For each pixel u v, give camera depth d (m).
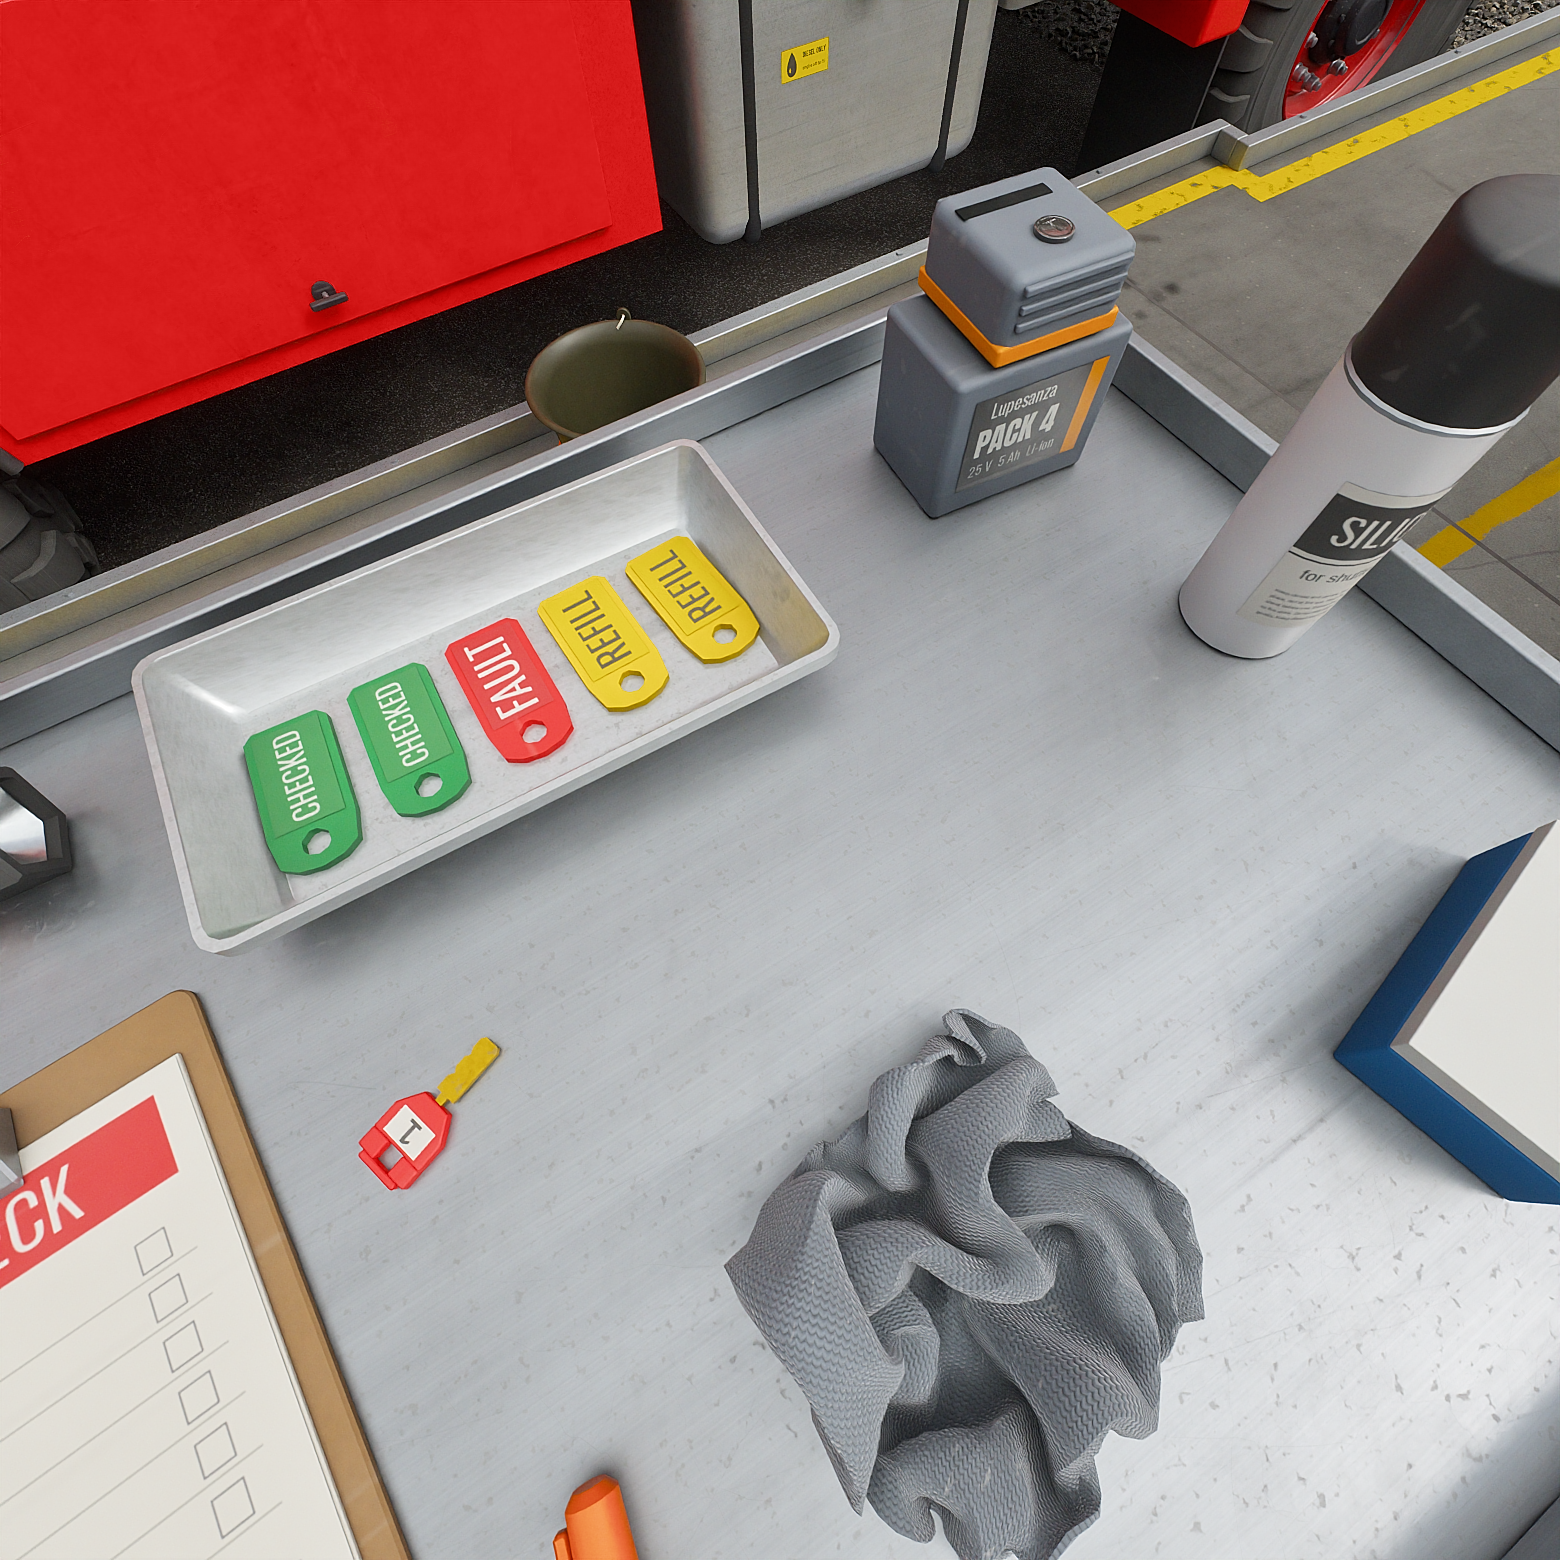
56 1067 0.276
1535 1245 0.248
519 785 0.321
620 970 0.291
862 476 0.400
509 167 1.325
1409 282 0.226
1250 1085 0.270
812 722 0.337
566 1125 0.268
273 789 0.317
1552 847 0.265
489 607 0.362
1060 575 0.370
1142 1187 0.231
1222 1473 0.225
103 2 0.961
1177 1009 0.282
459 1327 0.243
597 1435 0.231
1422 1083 0.246
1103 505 0.389
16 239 1.079
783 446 0.410
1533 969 0.248
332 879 0.305
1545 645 1.358
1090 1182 0.232
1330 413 0.258
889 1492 0.199
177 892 0.308
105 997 0.290
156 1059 0.276
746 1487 0.226
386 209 1.279
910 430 0.366
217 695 0.331
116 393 1.276
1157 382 0.401
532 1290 0.247
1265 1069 0.273
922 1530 0.197
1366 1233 0.251
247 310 1.284
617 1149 0.265
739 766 0.328
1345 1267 0.247
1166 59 2.128
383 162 1.229
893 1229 0.217
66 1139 0.263
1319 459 0.266
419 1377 0.238
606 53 1.289
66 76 0.990
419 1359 0.240
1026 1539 0.195
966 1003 0.284
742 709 0.340
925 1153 0.233
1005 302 0.295
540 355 1.377
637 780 0.326
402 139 1.219
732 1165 0.262
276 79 1.093
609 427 0.383
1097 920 0.297
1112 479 0.396
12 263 1.095
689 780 0.325
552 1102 0.272
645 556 0.369
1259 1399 0.232
